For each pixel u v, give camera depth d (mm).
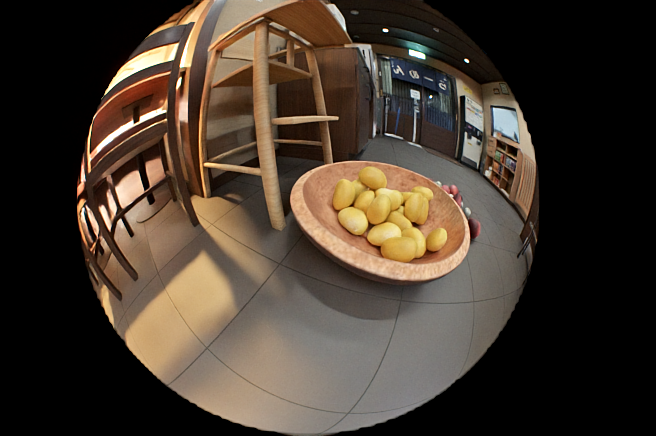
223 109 584
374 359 133
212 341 149
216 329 179
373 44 1573
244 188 694
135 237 325
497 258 168
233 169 453
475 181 984
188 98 365
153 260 273
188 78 306
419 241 270
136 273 183
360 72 630
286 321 228
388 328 189
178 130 524
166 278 242
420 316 186
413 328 167
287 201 592
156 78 161
